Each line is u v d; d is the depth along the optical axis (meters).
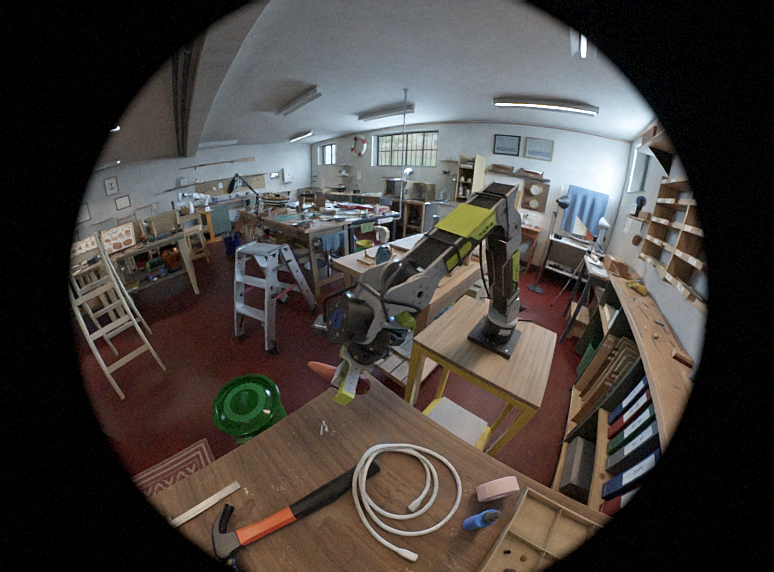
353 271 1.071
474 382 0.530
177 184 3.779
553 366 1.515
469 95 2.007
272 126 3.416
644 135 0.883
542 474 0.808
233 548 0.149
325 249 2.100
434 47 1.117
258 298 2.302
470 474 0.307
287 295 2.240
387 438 0.378
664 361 0.460
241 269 1.594
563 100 1.436
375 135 4.566
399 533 0.220
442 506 0.260
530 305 2.364
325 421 0.402
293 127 3.759
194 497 0.207
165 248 2.058
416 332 0.992
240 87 1.517
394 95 2.280
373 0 0.634
